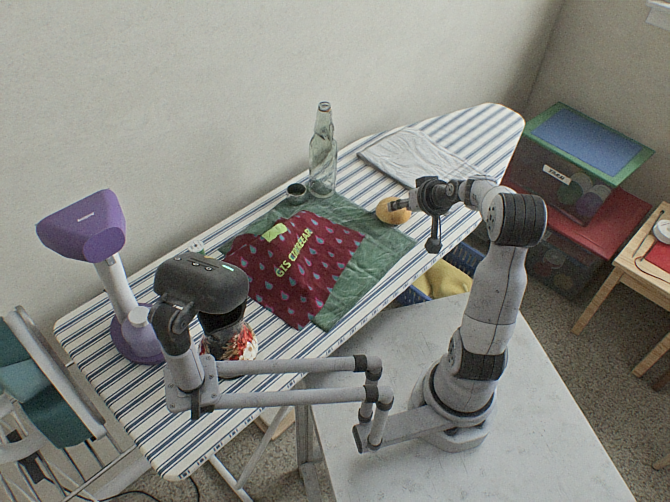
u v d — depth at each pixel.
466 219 1.135
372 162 1.234
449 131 1.347
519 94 2.122
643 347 1.972
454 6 1.398
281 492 1.568
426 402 0.856
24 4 0.661
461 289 1.979
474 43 1.597
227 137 1.058
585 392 1.836
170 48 0.850
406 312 1.067
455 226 1.119
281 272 0.966
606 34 1.872
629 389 1.852
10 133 0.739
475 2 1.465
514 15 1.688
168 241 1.103
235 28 0.921
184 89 0.915
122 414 0.810
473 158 1.278
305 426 1.314
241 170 1.146
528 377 0.981
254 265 0.974
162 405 0.823
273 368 0.635
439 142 1.314
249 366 0.628
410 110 1.542
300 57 1.081
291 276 0.967
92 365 0.863
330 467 0.854
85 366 0.861
